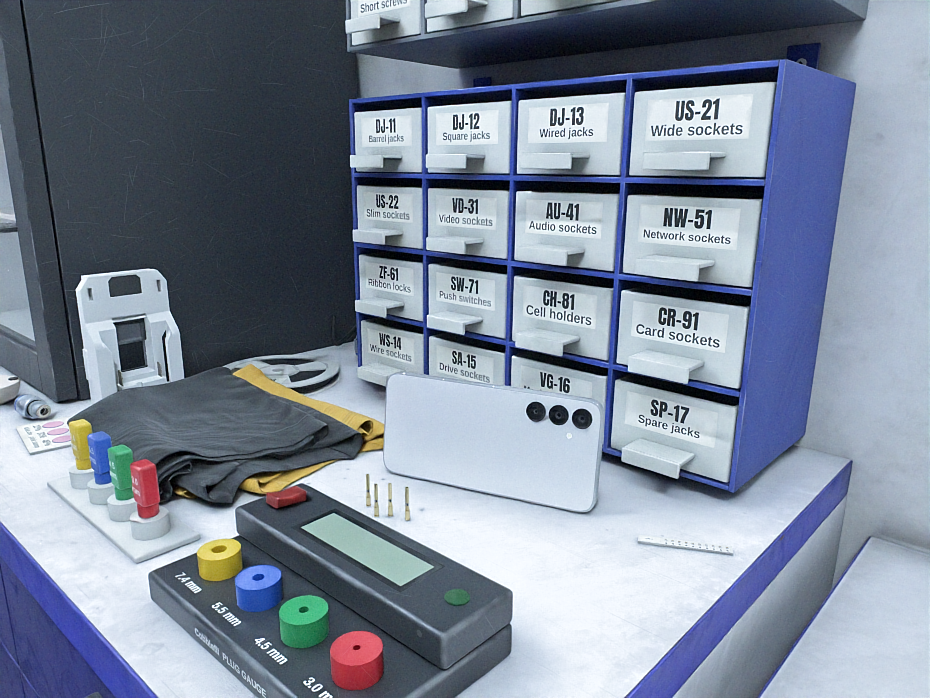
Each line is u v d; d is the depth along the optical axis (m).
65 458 0.551
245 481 0.492
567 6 0.491
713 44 0.575
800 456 0.567
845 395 0.558
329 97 0.832
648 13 0.483
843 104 0.495
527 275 0.580
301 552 0.356
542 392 0.470
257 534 0.385
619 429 0.529
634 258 0.493
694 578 0.396
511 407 0.479
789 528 0.454
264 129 0.777
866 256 0.529
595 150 0.498
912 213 0.504
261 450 0.527
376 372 0.678
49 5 0.606
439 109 0.591
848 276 0.540
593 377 0.536
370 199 0.672
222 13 0.719
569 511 0.473
